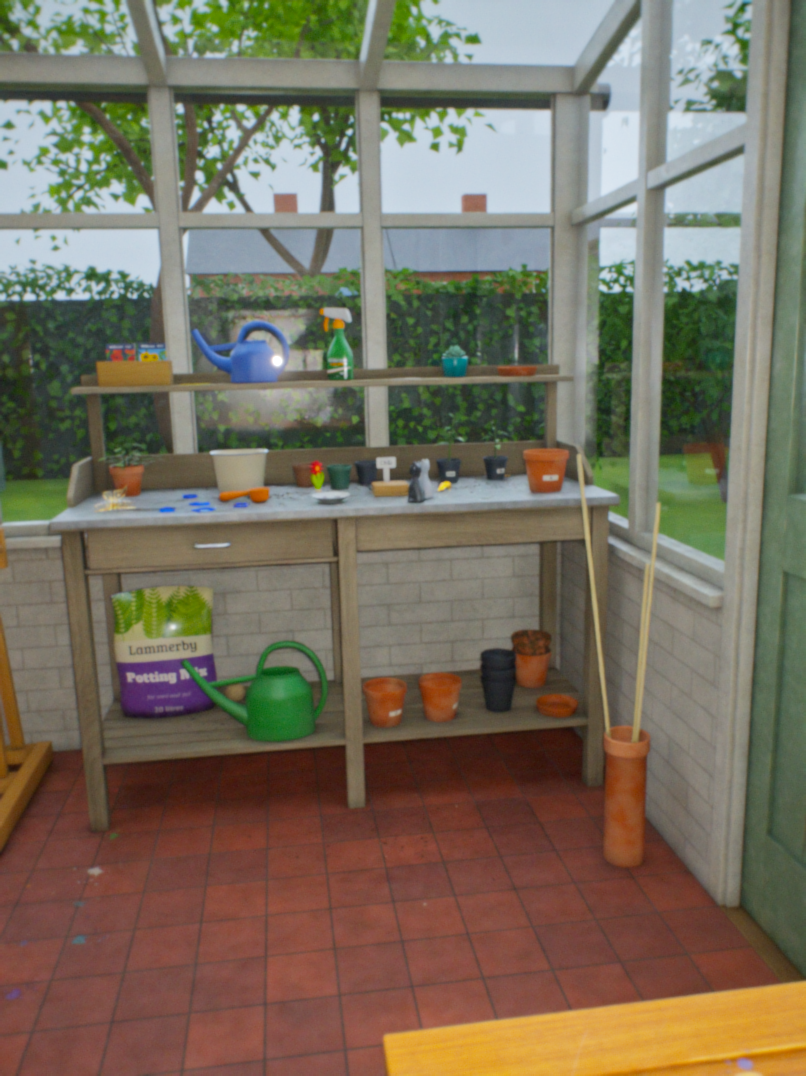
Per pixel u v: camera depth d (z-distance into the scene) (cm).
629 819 226.5
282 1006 182.4
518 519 254.2
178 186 281.8
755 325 185.9
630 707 261.5
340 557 247.9
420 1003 182.4
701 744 217.3
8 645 297.9
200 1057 169.5
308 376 289.4
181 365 290.5
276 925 208.8
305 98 291.4
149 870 232.9
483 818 255.4
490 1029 52.4
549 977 189.1
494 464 289.2
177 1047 172.1
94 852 242.2
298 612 309.9
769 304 184.0
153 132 276.2
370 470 286.5
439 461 285.3
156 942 203.7
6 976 193.4
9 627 296.8
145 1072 166.2
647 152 236.4
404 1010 180.5
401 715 268.9
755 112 179.4
